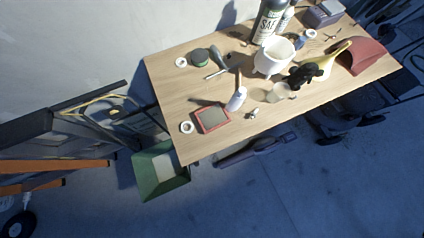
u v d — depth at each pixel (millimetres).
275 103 438
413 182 1089
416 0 1105
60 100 555
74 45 391
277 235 1018
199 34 535
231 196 1108
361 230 1007
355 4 705
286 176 1138
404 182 1091
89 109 685
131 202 1120
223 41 522
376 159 1152
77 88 535
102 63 480
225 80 470
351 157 1164
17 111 518
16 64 374
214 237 1029
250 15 550
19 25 306
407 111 1269
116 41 429
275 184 1123
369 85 956
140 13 384
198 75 480
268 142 1076
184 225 1059
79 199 1140
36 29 325
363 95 933
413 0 1080
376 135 1212
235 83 465
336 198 1076
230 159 1100
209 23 507
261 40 479
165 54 513
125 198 1131
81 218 1098
